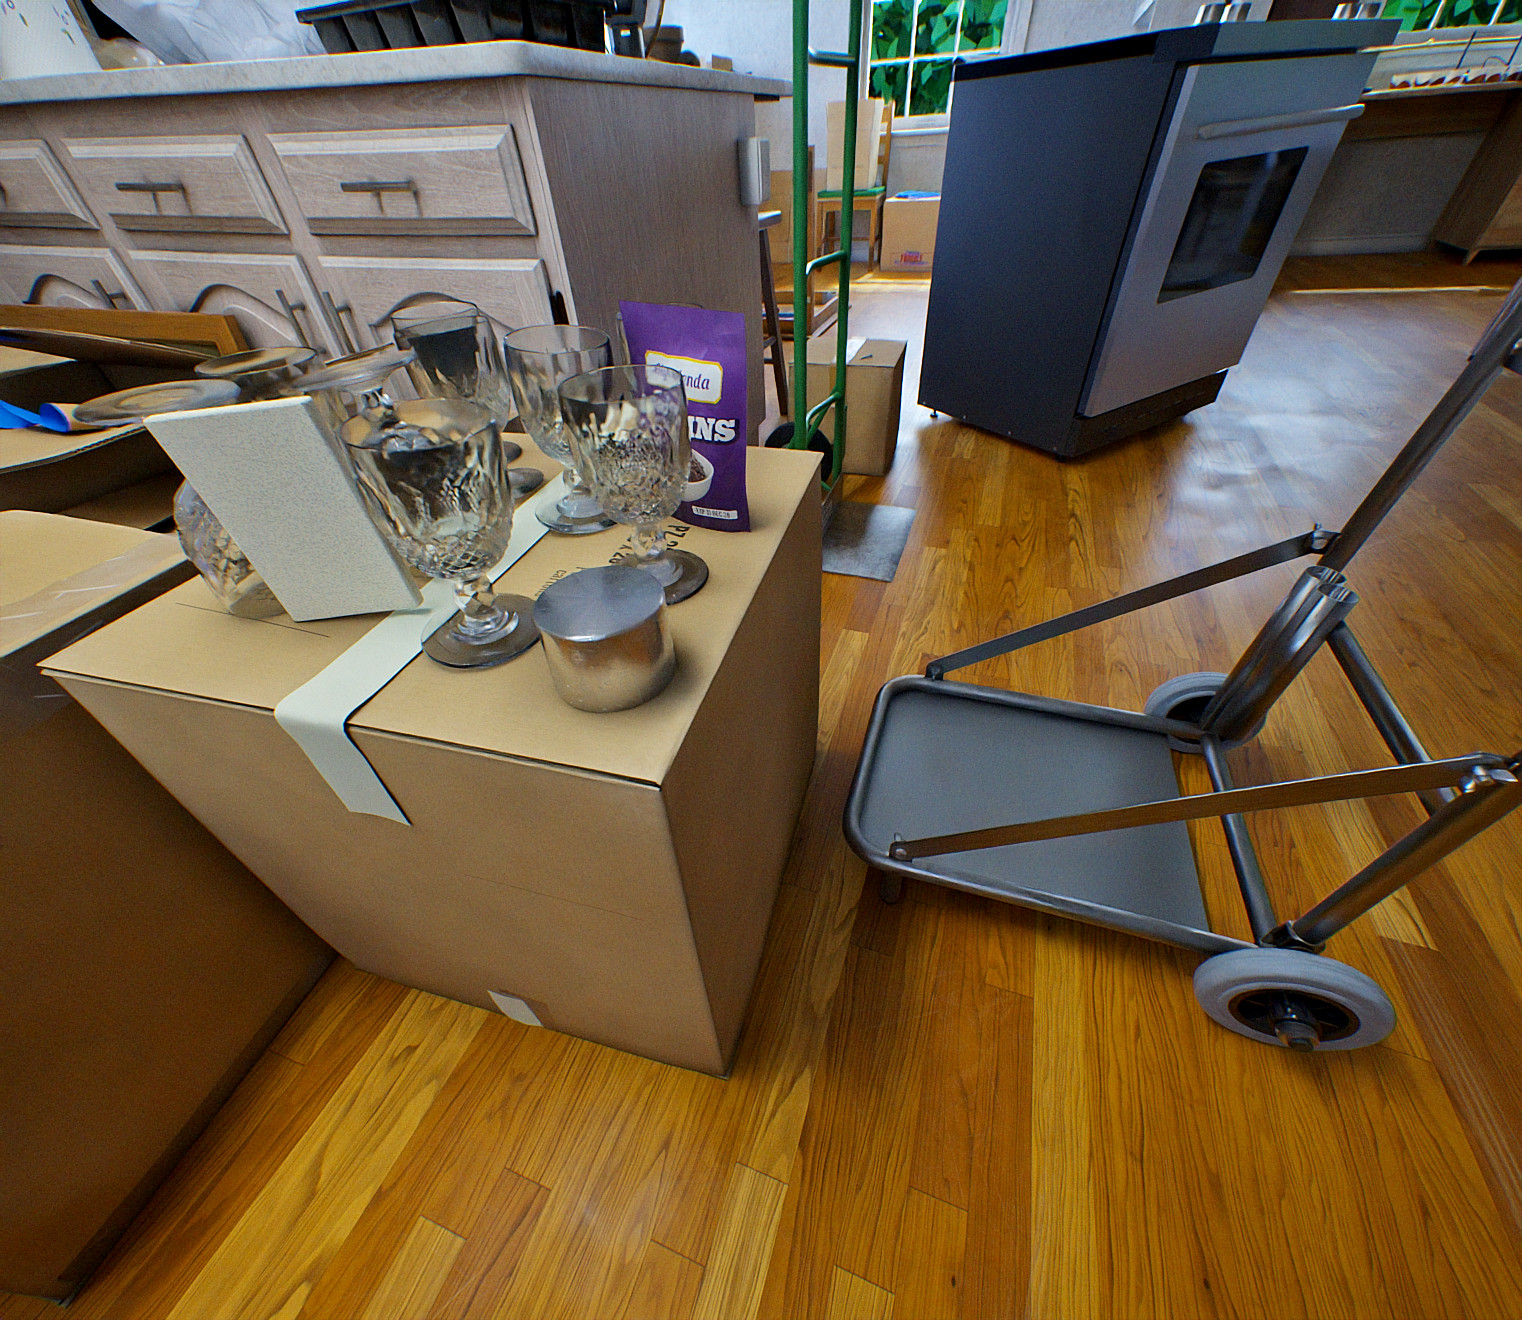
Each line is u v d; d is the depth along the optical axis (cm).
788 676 70.9
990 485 183.3
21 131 120.5
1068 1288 57.8
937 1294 57.8
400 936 68.6
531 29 92.7
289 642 49.6
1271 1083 68.9
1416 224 398.9
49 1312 60.7
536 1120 69.1
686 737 40.8
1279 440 198.1
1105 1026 73.5
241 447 42.4
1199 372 194.8
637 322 54.1
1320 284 355.4
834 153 428.8
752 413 190.6
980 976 78.4
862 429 182.7
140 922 60.8
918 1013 75.5
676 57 160.1
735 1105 69.2
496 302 107.0
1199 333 183.2
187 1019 66.4
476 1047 74.9
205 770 53.3
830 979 79.0
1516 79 321.3
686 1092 70.4
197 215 116.4
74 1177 59.6
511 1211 63.5
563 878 48.9
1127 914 74.1
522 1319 57.9
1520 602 130.4
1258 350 270.5
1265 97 146.3
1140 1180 63.2
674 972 55.1
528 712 42.2
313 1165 67.4
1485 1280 57.8
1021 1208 61.9
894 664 124.4
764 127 473.2
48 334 100.4
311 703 43.4
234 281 122.7
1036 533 161.0
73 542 62.1
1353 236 409.3
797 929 84.1
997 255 180.4
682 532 60.2
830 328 337.2
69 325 135.2
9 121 120.1
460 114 92.9
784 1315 57.2
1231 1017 69.9
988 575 147.1
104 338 96.2
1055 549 154.6
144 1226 64.8
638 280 121.1
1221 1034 72.5
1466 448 186.2
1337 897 61.7
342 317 121.9
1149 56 136.7
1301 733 106.2
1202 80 133.3
